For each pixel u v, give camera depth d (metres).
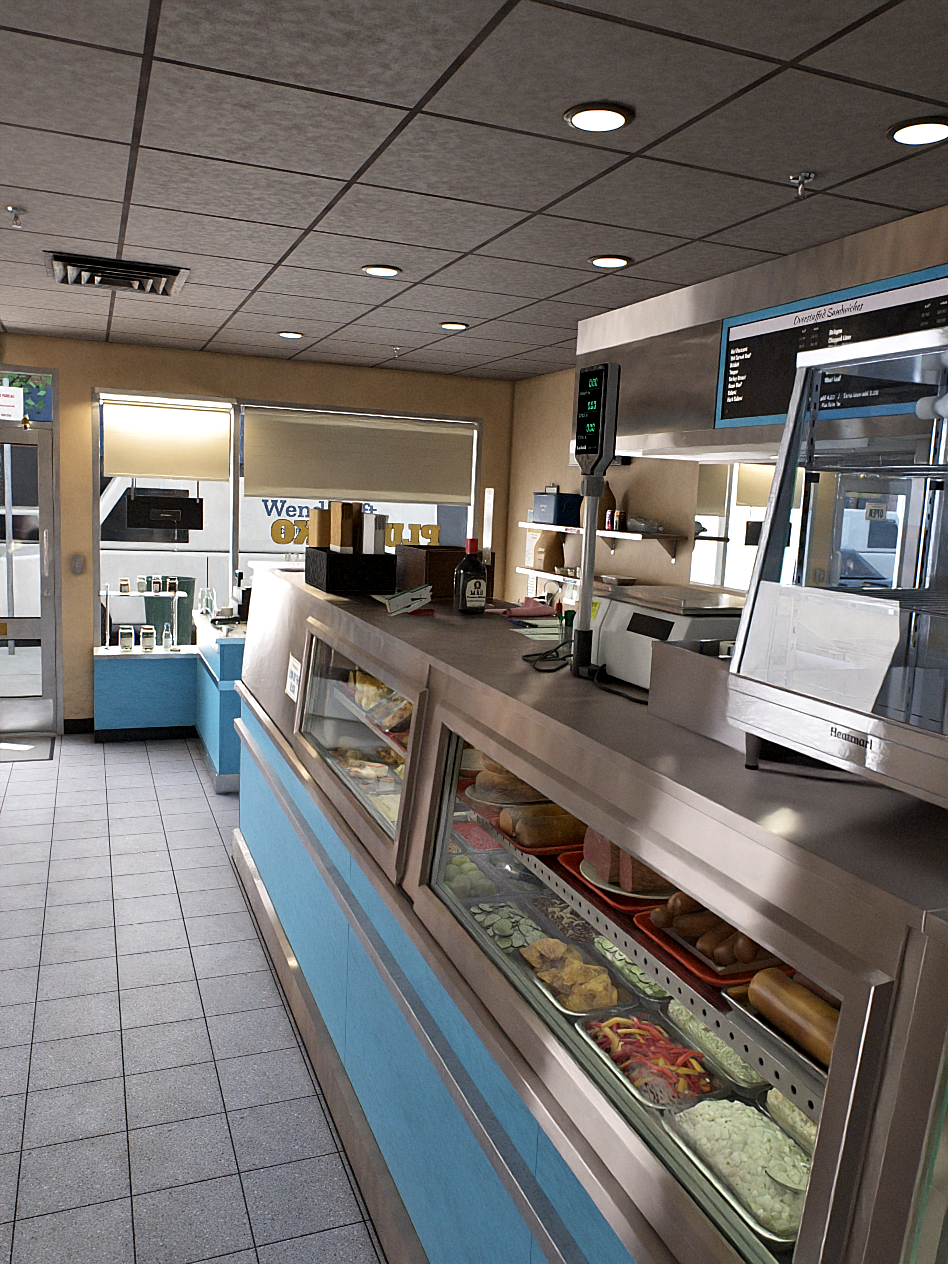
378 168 2.754
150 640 6.664
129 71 2.178
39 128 2.562
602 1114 1.352
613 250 3.531
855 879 0.949
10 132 2.602
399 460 7.372
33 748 6.385
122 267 4.113
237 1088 2.900
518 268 3.876
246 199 3.112
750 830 1.099
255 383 6.916
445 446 7.493
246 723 4.455
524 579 7.500
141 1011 3.296
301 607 3.521
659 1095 1.260
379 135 2.498
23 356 6.350
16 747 6.383
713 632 1.701
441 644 2.283
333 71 2.128
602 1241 1.376
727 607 1.718
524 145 2.521
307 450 7.104
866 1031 0.941
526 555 7.443
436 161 2.673
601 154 2.560
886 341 1.142
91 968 3.569
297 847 3.380
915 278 2.945
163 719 6.725
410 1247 2.136
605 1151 1.346
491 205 3.054
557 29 1.891
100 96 2.328
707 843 1.214
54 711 6.746
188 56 2.087
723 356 3.835
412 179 2.836
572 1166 1.389
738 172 2.649
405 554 3.372
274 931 3.635
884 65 1.978
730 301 3.787
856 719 1.102
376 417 7.223
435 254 3.712
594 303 4.492
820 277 3.322
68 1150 2.599
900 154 2.461
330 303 4.791
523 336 5.502
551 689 1.804
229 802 5.503
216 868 4.550
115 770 6.007
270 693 3.900
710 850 1.207
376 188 2.937
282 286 4.438
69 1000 3.344
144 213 3.331
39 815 5.149
